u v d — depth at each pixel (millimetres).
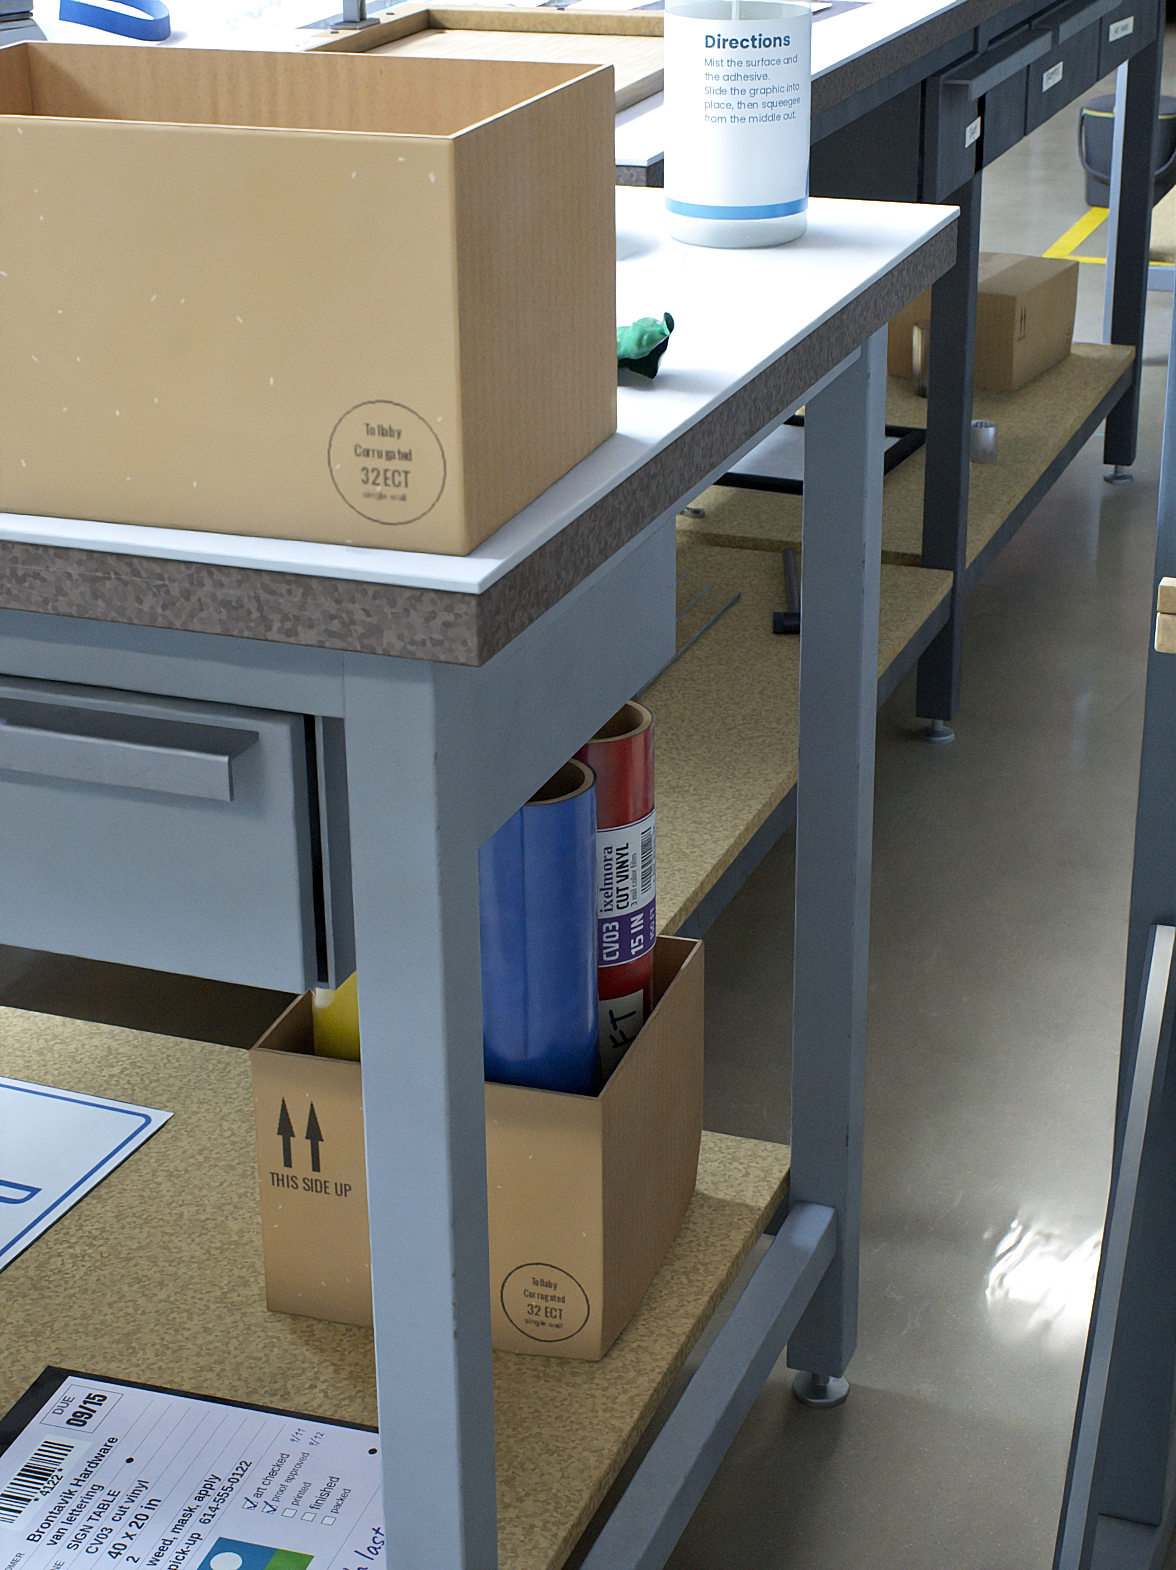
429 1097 1274
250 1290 1918
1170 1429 1833
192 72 1319
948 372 3183
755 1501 2020
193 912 1283
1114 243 4928
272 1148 1841
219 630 1175
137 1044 2250
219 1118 2138
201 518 1181
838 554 1859
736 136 1666
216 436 1165
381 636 1147
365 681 1204
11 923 1324
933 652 3316
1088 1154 2466
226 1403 1793
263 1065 1818
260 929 1273
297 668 1221
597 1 2772
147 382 1167
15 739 1245
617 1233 1823
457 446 1130
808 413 1830
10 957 2852
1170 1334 1802
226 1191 2039
